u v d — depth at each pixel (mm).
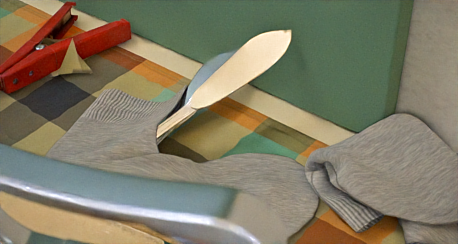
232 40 426
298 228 336
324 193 351
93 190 93
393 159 357
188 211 87
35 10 531
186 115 369
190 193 90
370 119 383
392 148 360
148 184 93
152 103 422
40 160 98
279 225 90
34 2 544
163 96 432
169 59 468
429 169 346
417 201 333
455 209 328
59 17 485
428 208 330
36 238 110
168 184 92
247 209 88
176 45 466
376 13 341
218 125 407
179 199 90
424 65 362
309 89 403
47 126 408
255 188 357
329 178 357
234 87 375
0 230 107
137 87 440
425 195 337
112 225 264
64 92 437
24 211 262
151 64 462
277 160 377
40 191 93
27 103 428
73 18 511
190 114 370
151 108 417
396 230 336
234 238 86
